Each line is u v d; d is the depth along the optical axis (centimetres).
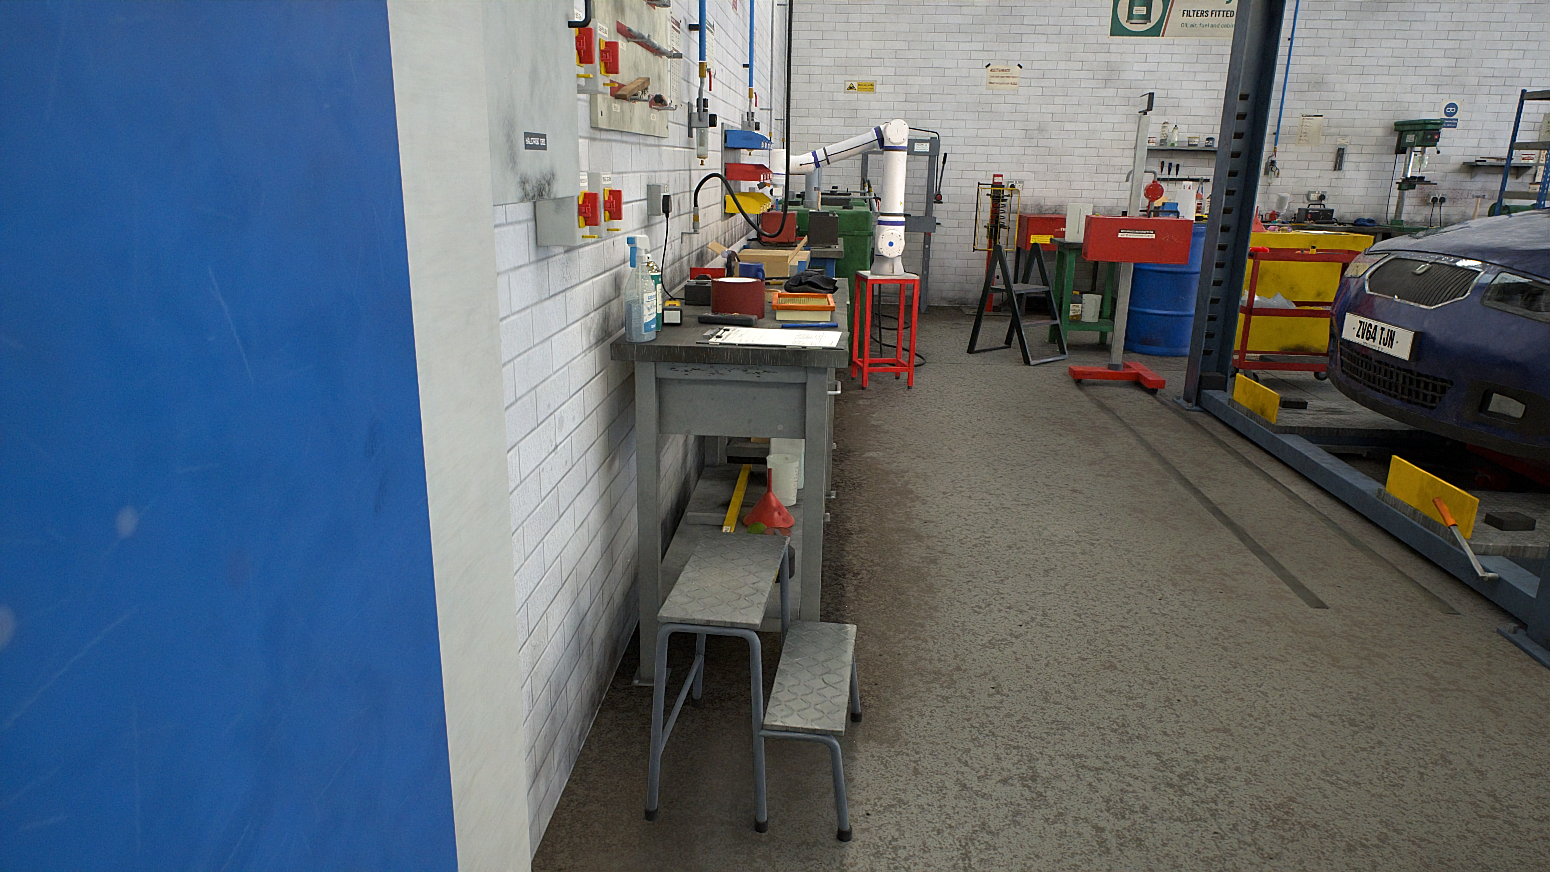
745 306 259.9
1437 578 330.6
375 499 34.6
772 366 229.7
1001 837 198.1
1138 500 402.3
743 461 443.2
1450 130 880.6
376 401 34.4
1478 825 205.0
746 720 237.7
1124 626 290.9
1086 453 467.2
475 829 60.3
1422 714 246.8
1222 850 195.7
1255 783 217.5
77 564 20.6
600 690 241.8
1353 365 427.8
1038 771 220.1
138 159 22.1
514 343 167.0
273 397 27.9
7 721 18.9
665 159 304.4
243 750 26.9
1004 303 947.5
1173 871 189.6
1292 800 211.8
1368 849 196.9
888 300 953.6
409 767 38.3
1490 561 314.5
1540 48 858.2
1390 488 366.6
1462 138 882.0
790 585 266.2
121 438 21.8
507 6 118.2
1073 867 190.1
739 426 240.6
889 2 880.7
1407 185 863.7
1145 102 564.4
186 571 24.2
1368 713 246.7
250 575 27.0
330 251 30.9
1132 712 244.9
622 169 244.8
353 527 33.0
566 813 202.6
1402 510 357.6
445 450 53.4
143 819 22.9
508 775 66.3
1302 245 688.6
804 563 242.3
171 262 23.3
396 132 35.3
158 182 22.8
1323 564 340.4
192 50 23.8
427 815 40.3
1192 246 695.9
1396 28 861.0
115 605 21.8
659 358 225.2
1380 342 399.3
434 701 40.7
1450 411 367.4
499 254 158.0
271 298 27.6
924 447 471.4
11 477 18.8
